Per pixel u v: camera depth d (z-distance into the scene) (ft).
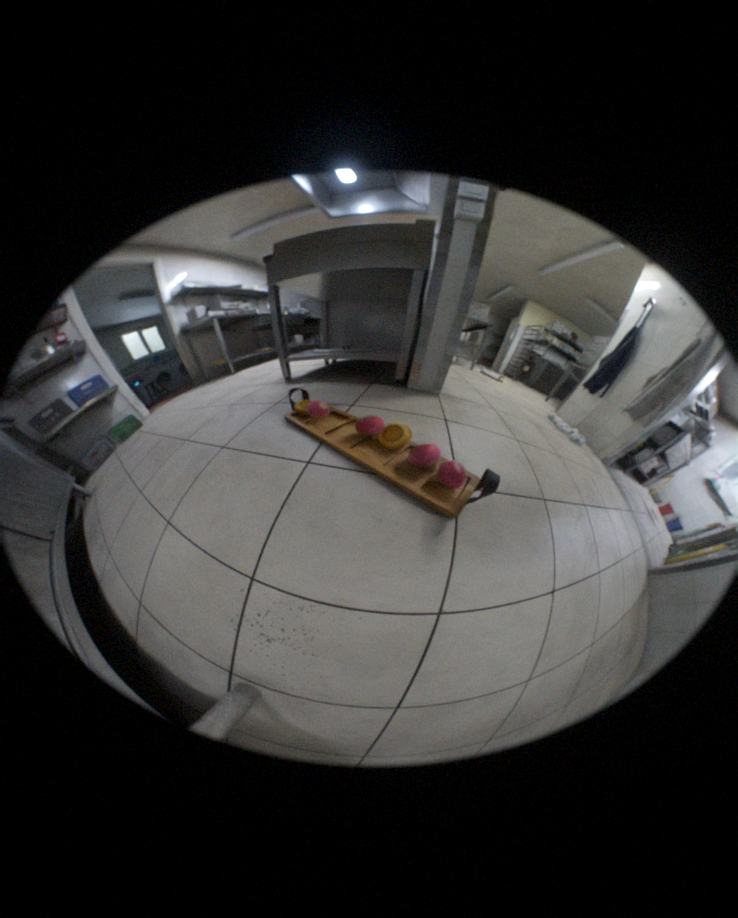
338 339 2.750
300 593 0.504
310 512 0.828
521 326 3.846
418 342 1.391
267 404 1.652
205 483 0.851
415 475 1.008
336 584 0.568
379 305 1.745
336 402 1.657
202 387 3.081
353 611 0.464
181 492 0.753
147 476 0.756
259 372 3.245
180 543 0.501
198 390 2.869
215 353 3.264
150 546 0.374
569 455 1.514
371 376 2.464
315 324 6.134
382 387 2.062
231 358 3.844
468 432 1.446
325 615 0.430
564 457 1.442
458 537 0.767
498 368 7.654
